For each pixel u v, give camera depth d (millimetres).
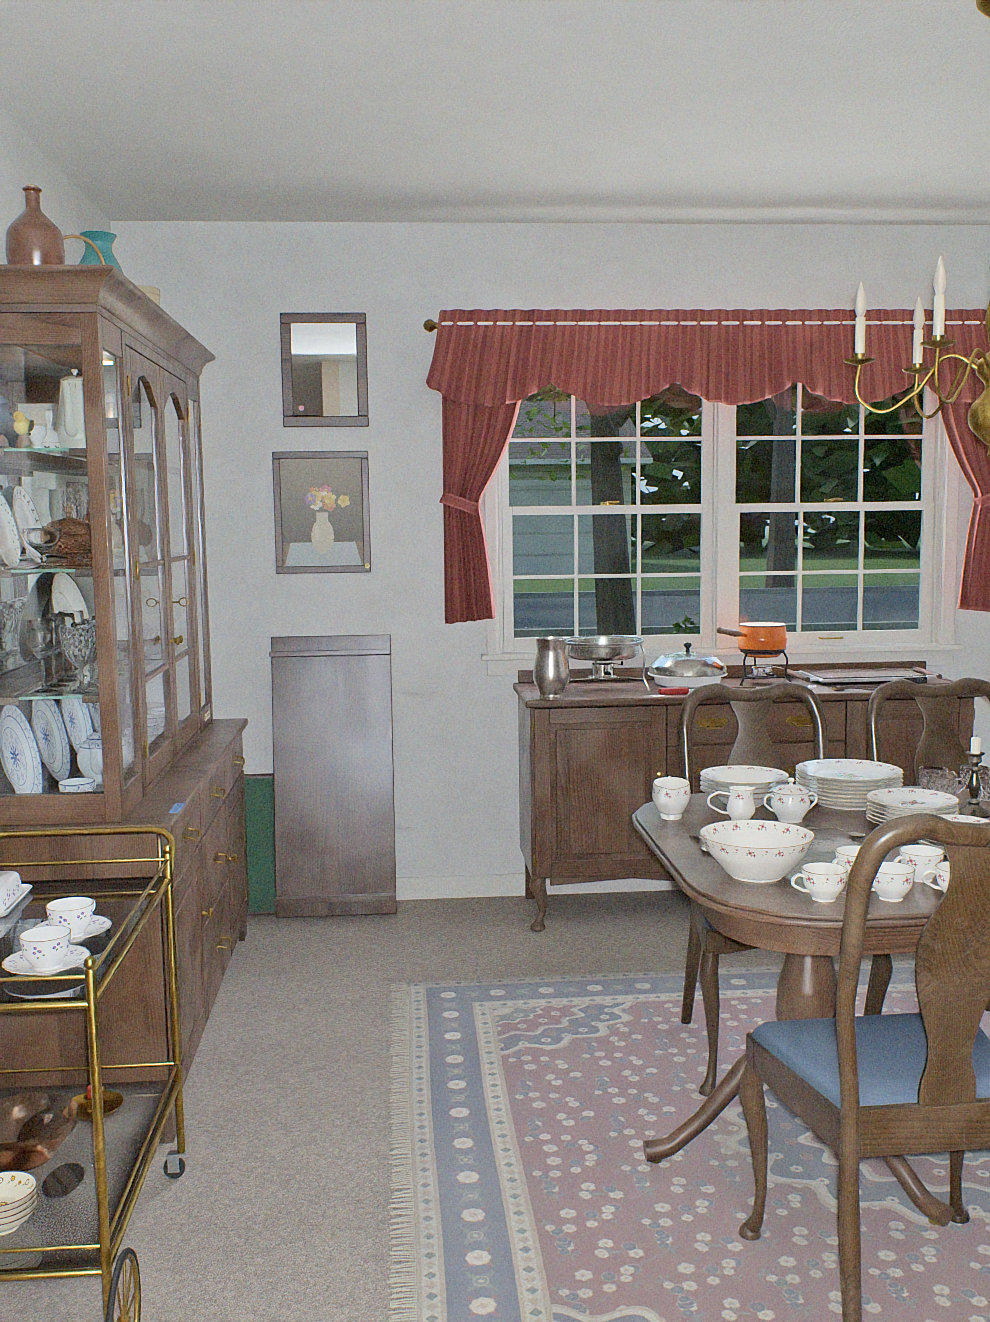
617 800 4491
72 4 2646
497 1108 3188
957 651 5020
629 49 2945
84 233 3584
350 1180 2864
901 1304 2381
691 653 4690
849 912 2077
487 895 4972
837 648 4933
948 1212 2635
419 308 4695
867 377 4715
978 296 4857
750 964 4194
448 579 4723
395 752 4887
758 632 4666
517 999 3902
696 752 4492
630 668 4888
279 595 4779
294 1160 2956
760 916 2371
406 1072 3415
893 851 2767
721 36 2872
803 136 3650
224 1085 3352
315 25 2776
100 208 4385
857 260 4803
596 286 4737
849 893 2069
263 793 4813
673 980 4043
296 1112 3194
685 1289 2436
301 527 4738
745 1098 2563
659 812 3155
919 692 3638
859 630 5033
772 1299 2402
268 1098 3273
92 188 4119
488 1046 3560
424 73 3087
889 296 4829
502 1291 2437
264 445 4709
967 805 3092
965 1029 2184
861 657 4977
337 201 4331
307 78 3111
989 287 4856
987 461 4829
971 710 4555
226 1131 3100
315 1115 3177
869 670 4865
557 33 2841
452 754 4906
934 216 4672
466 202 4369
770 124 3532
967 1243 2576
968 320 4719
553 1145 2998
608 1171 2876
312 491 4725
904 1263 2511
